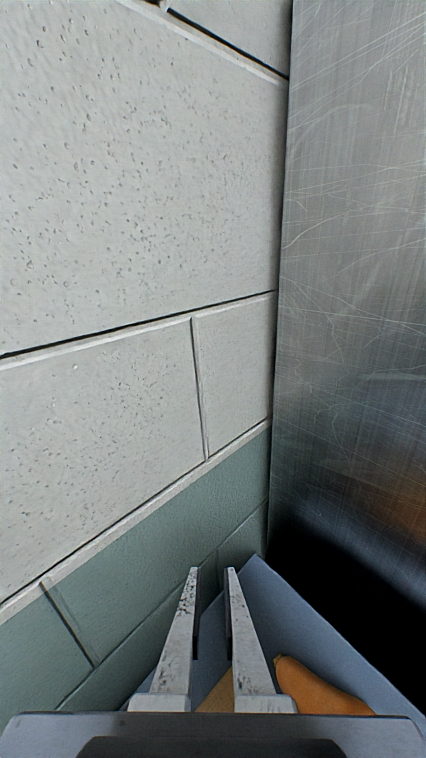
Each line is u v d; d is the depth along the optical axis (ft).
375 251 0.725
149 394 0.860
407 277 0.693
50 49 0.487
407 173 0.627
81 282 0.631
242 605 0.367
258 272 1.043
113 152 0.598
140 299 0.743
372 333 0.801
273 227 1.026
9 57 0.457
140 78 0.593
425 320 0.696
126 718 0.199
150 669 1.372
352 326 0.838
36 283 0.573
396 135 0.619
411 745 0.186
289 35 0.823
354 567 1.191
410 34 0.555
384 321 0.767
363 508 1.045
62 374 0.662
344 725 0.195
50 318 0.609
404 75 0.579
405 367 0.767
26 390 0.619
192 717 0.199
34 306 0.582
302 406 1.096
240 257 0.955
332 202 0.762
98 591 0.963
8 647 0.784
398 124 0.611
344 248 0.779
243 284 1.006
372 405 0.877
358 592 1.226
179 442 1.022
